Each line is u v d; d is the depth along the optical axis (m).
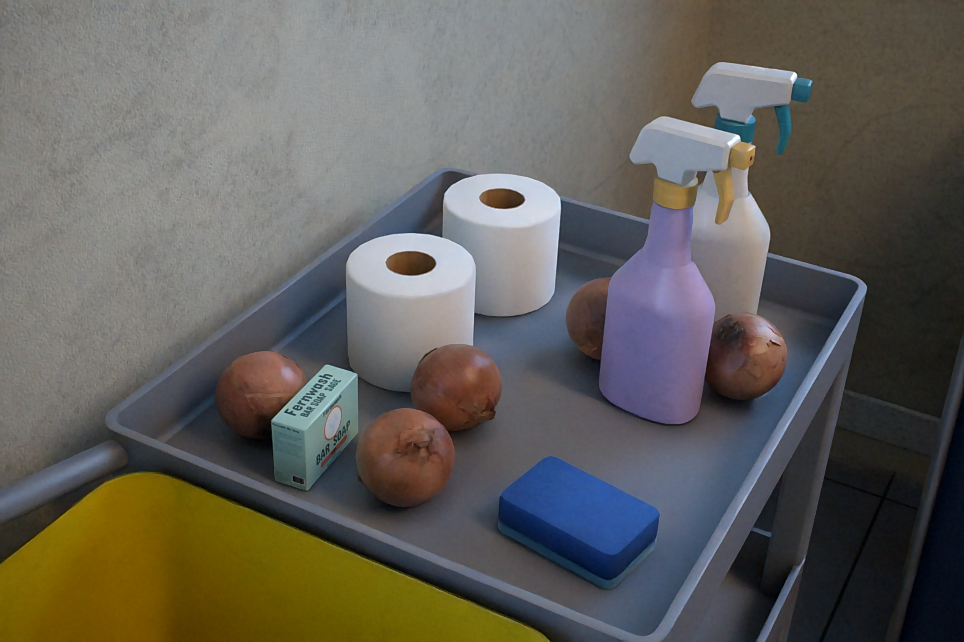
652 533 0.949
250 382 1.013
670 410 1.084
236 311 1.225
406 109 1.406
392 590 0.883
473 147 1.582
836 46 2.201
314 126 1.254
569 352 1.185
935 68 2.138
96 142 0.990
